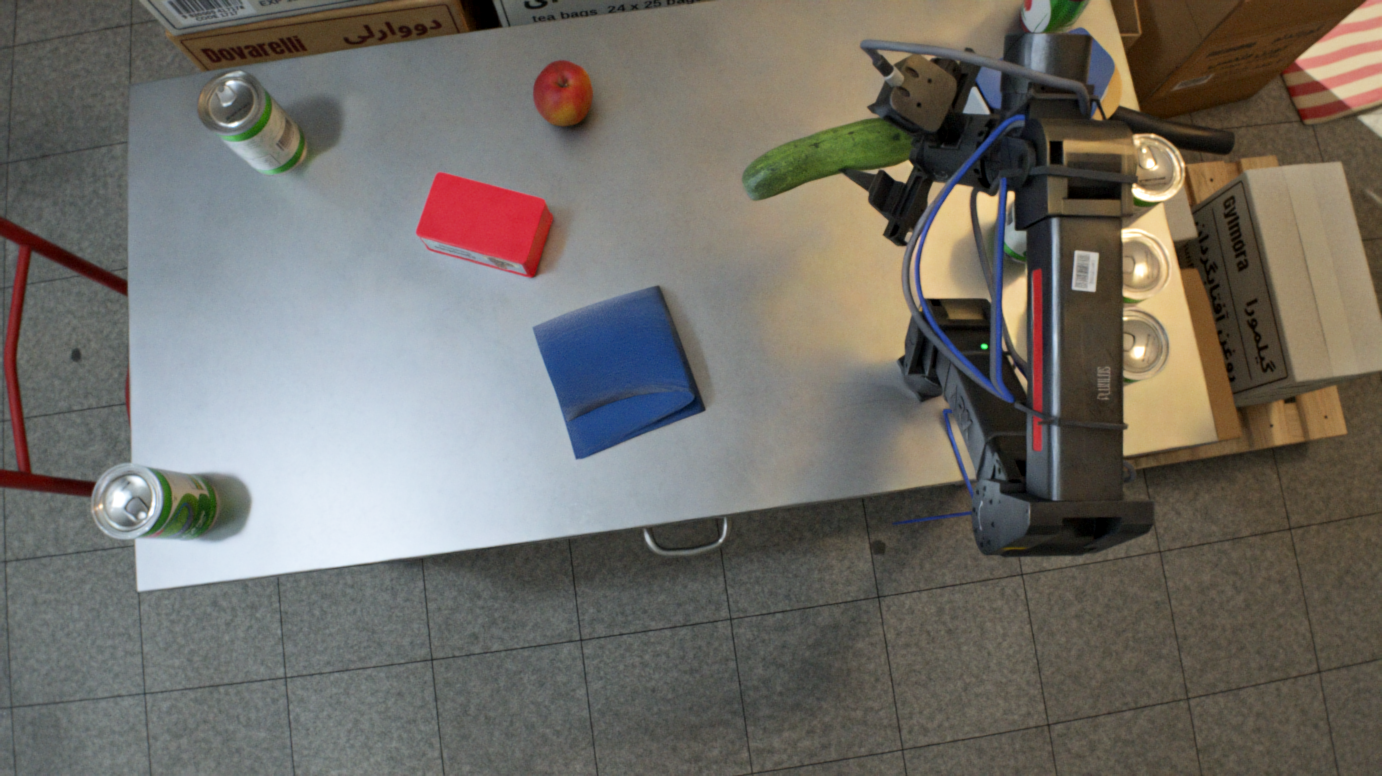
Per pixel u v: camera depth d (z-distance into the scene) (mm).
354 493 927
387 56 1014
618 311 923
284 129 937
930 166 702
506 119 1002
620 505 929
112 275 1381
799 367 957
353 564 915
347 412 942
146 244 971
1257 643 1741
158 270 966
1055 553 631
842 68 1019
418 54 1015
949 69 710
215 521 918
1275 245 1404
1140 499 566
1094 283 561
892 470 939
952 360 649
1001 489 612
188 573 910
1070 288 561
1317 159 1926
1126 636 1741
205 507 894
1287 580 1764
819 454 941
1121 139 558
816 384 954
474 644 1722
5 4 1951
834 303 970
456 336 958
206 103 887
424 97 1005
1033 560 1765
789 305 969
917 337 845
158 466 929
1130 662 1732
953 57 571
